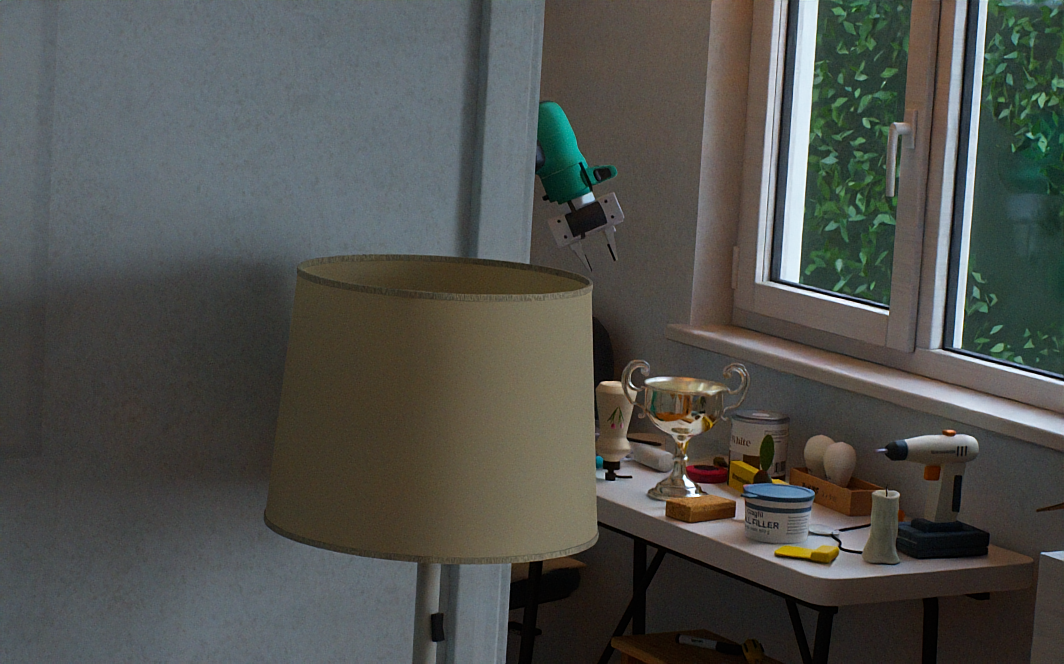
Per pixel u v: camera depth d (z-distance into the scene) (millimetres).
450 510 2652
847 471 5303
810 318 5652
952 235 5363
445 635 3088
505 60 2997
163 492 2897
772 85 5756
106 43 2794
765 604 5673
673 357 5921
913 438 4926
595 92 6142
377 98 2950
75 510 2852
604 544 6156
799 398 5564
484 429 2654
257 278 2913
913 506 5279
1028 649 5018
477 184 3011
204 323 2892
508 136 3016
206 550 2931
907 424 5289
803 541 4992
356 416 2662
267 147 2897
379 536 2658
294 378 2725
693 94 5838
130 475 2876
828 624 4899
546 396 2685
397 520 2653
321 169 2931
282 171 2909
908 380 5346
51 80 2771
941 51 5329
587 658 6223
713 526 5075
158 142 2837
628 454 5687
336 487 2674
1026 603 5020
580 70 6189
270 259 2917
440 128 2992
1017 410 5088
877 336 5476
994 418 5021
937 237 5355
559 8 6254
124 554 2886
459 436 2649
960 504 5166
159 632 2918
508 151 3019
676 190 5897
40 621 2851
